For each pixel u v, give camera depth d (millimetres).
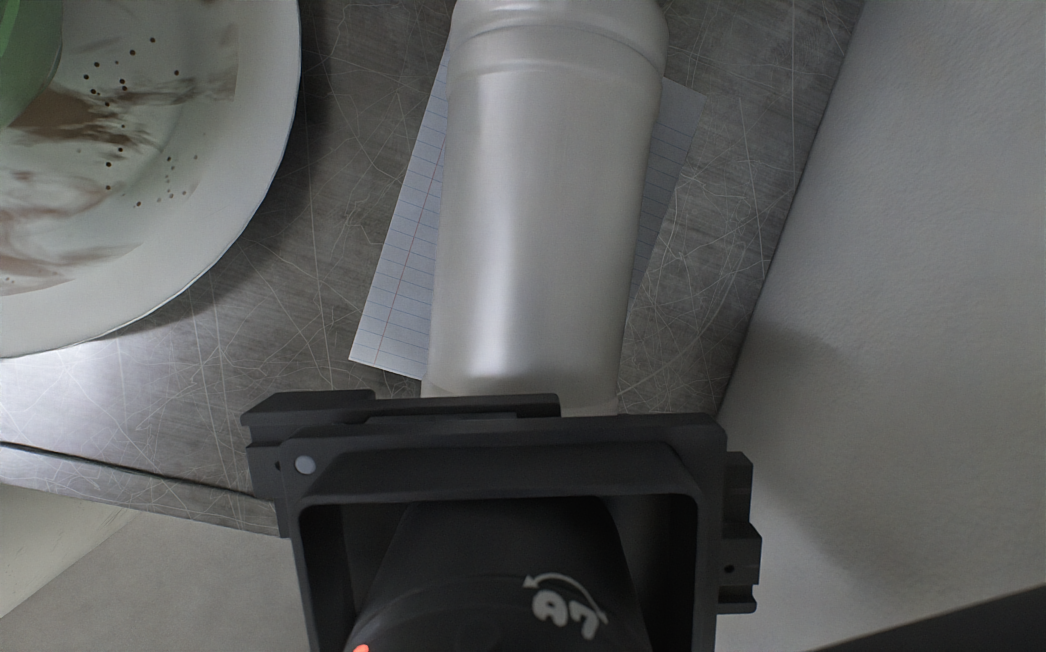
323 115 202
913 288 163
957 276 150
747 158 232
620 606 76
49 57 149
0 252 182
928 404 147
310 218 206
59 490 203
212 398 210
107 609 1083
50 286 179
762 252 240
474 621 60
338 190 206
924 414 147
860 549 154
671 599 111
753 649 184
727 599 137
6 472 199
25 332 178
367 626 71
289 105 180
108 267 181
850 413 173
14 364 197
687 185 229
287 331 211
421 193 211
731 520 139
